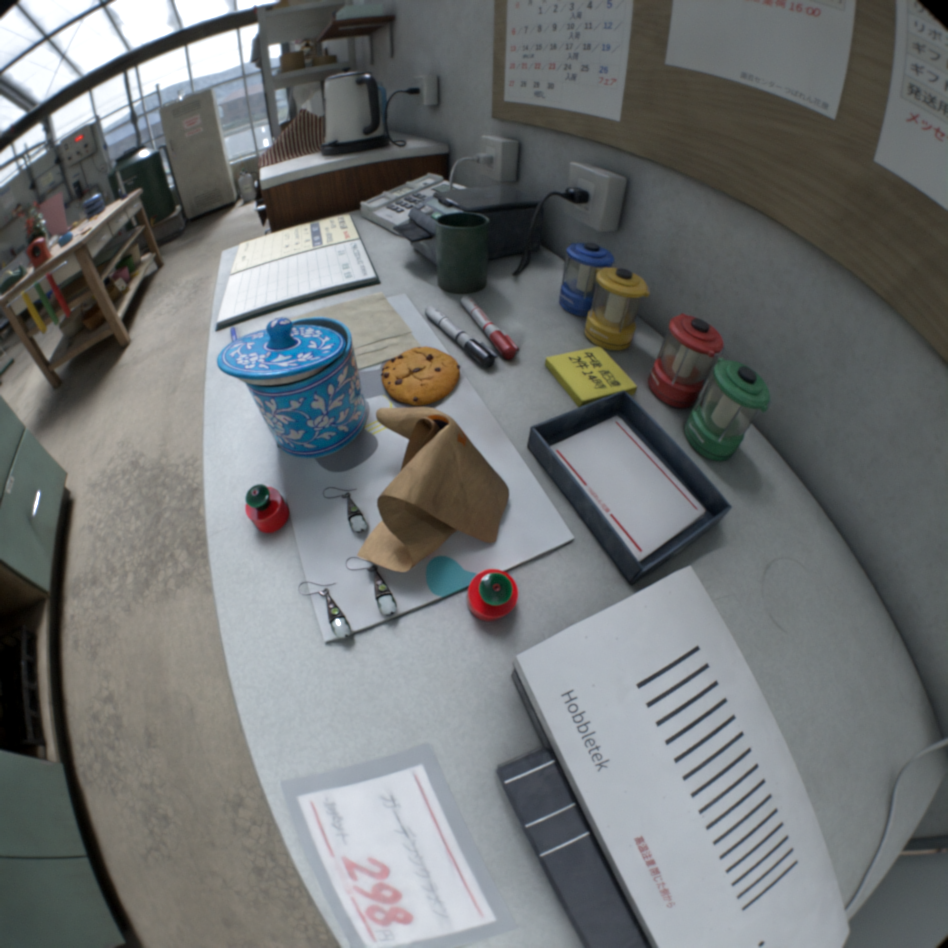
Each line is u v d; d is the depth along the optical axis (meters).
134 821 0.571
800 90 0.143
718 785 0.147
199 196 3.055
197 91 2.290
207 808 0.652
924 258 0.133
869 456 0.265
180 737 0.753
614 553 0.300
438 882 0.172
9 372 1.886
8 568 0.683
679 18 0.178
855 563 0.292
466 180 0.781
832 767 0.185
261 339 0.300
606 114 0.357
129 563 1.031
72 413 1.472
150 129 2.347
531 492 0.338
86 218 1.602
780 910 0.086
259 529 0.315
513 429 0.384
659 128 0.309
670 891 0.119
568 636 0.203
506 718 0.241
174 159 2.553
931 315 0.149
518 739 0.233
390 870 0.176
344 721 0.237
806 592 0.281
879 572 0.271
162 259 2.615
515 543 0.311
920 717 0.181
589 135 0.405
